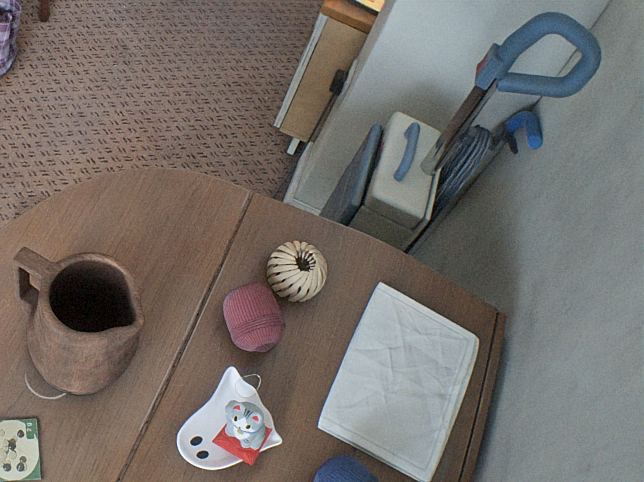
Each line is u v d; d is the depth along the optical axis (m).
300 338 0.973
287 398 0.931
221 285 1.009
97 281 0.875
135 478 0.876
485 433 0.959
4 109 2.085
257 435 0.852
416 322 0.981
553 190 1.060
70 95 2.119
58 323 0.784
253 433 0.848
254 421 0.829
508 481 0.823
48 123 2.066
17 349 0.954
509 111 1.327
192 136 2.065
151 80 2.161
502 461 0.866
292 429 0.911
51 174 1.983
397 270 1.031
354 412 0.915
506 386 0.959
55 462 0.883
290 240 1.048
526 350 0.943
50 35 2.235
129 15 2.293
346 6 1.610
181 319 0.982
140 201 1.071
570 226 0.949
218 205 1.073
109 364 0.829
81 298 0.932
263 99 2.147
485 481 0.887
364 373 0.942
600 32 1.047
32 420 0.904
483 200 1.413
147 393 0.930
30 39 2.223
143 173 1.095
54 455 0.887
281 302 0.999
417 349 0.961
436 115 1.439
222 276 1.016
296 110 1.910
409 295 1.011
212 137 2.067
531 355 0.920
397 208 1.176
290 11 2.347
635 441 0.588
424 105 1.436
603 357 0.721
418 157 1.219
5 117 2.071
